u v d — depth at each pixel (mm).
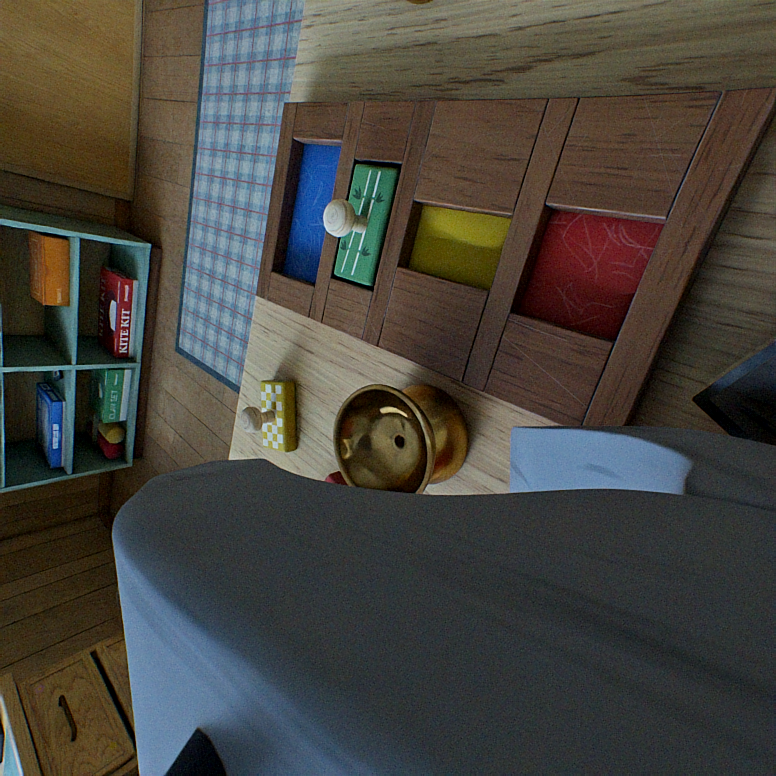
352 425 243
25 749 1152
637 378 168
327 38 273
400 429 234
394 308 239
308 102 267
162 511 55
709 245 160
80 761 1162
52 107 1824
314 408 311
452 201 211
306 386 315
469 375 214
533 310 201
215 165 1672
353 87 263
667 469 70
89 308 2220
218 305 1745
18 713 1215
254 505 53
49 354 1950
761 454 65
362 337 256
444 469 231
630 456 81
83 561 2381
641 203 162
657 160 158
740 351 160
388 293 241
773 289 154
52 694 1281
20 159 1815
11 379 2107
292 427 322
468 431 234
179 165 1850
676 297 158
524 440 118
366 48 255
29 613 2057
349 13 260
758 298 156
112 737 1221
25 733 1180
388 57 246
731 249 160
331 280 267
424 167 219
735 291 160
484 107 197
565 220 189
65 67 1808
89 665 1370
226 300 1705
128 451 2271
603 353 175
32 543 2409
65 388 1997
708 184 150
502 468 224
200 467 96
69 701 1275
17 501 2361
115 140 2008
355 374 283
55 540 2463
